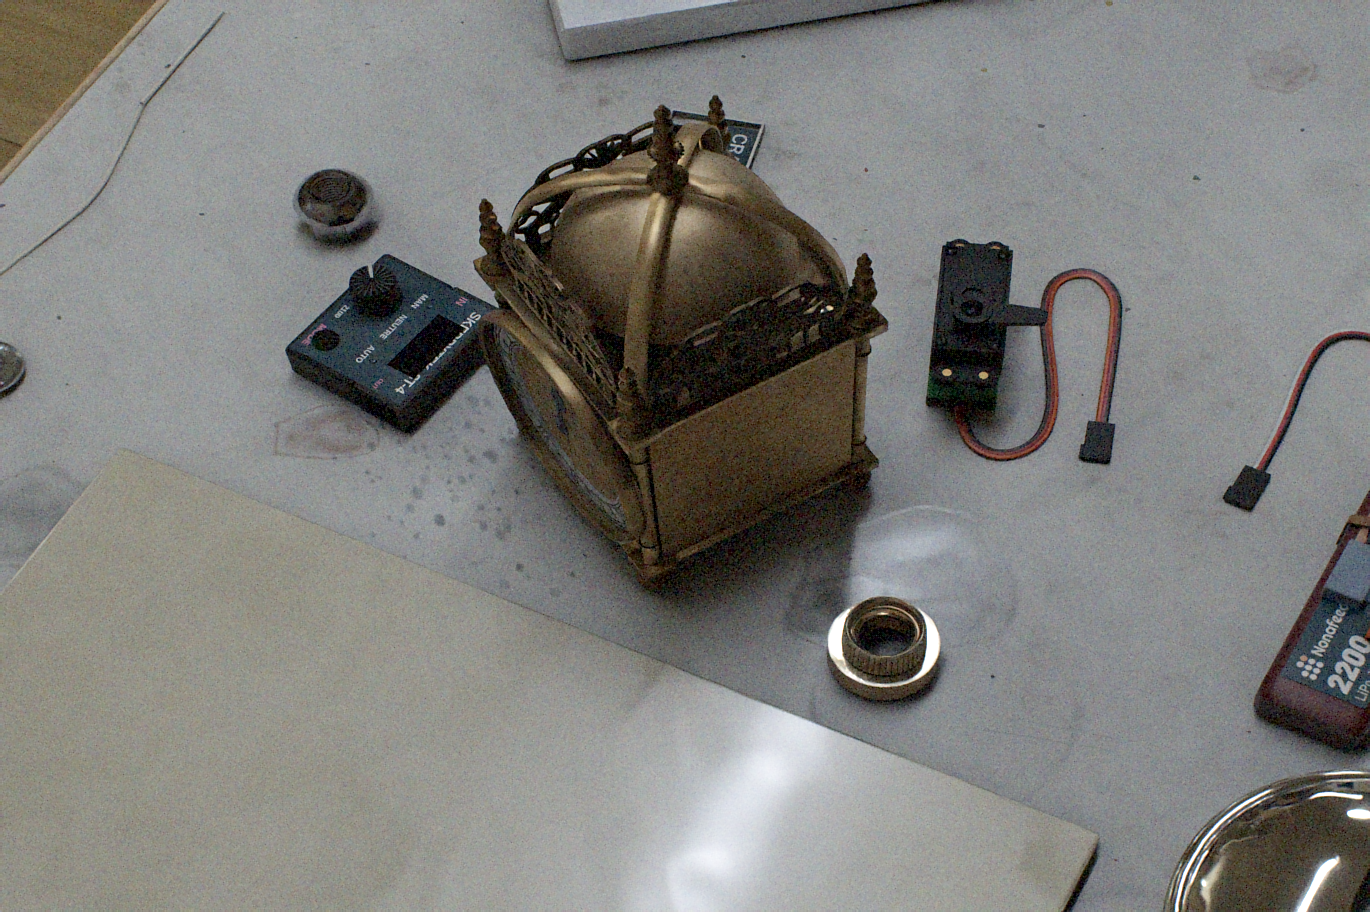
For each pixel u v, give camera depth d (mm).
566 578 671
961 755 637
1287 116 751
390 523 683
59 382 714
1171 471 682
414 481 690
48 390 713
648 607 665
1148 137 748
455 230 739
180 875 618
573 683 644
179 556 670
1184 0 778
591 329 565
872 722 644
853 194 741
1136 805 628
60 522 677
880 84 764
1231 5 776
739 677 652
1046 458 686
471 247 735
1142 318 711
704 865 614
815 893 609
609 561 674
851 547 673
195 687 647
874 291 588
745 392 592
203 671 650
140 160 759
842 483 683
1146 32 772
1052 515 676
